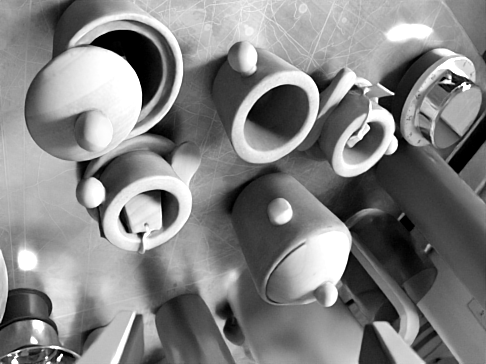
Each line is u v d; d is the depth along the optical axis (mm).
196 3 230
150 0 218
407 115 336
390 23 300
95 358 83
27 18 194
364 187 414
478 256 317
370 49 307
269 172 340
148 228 265
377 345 96
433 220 350
